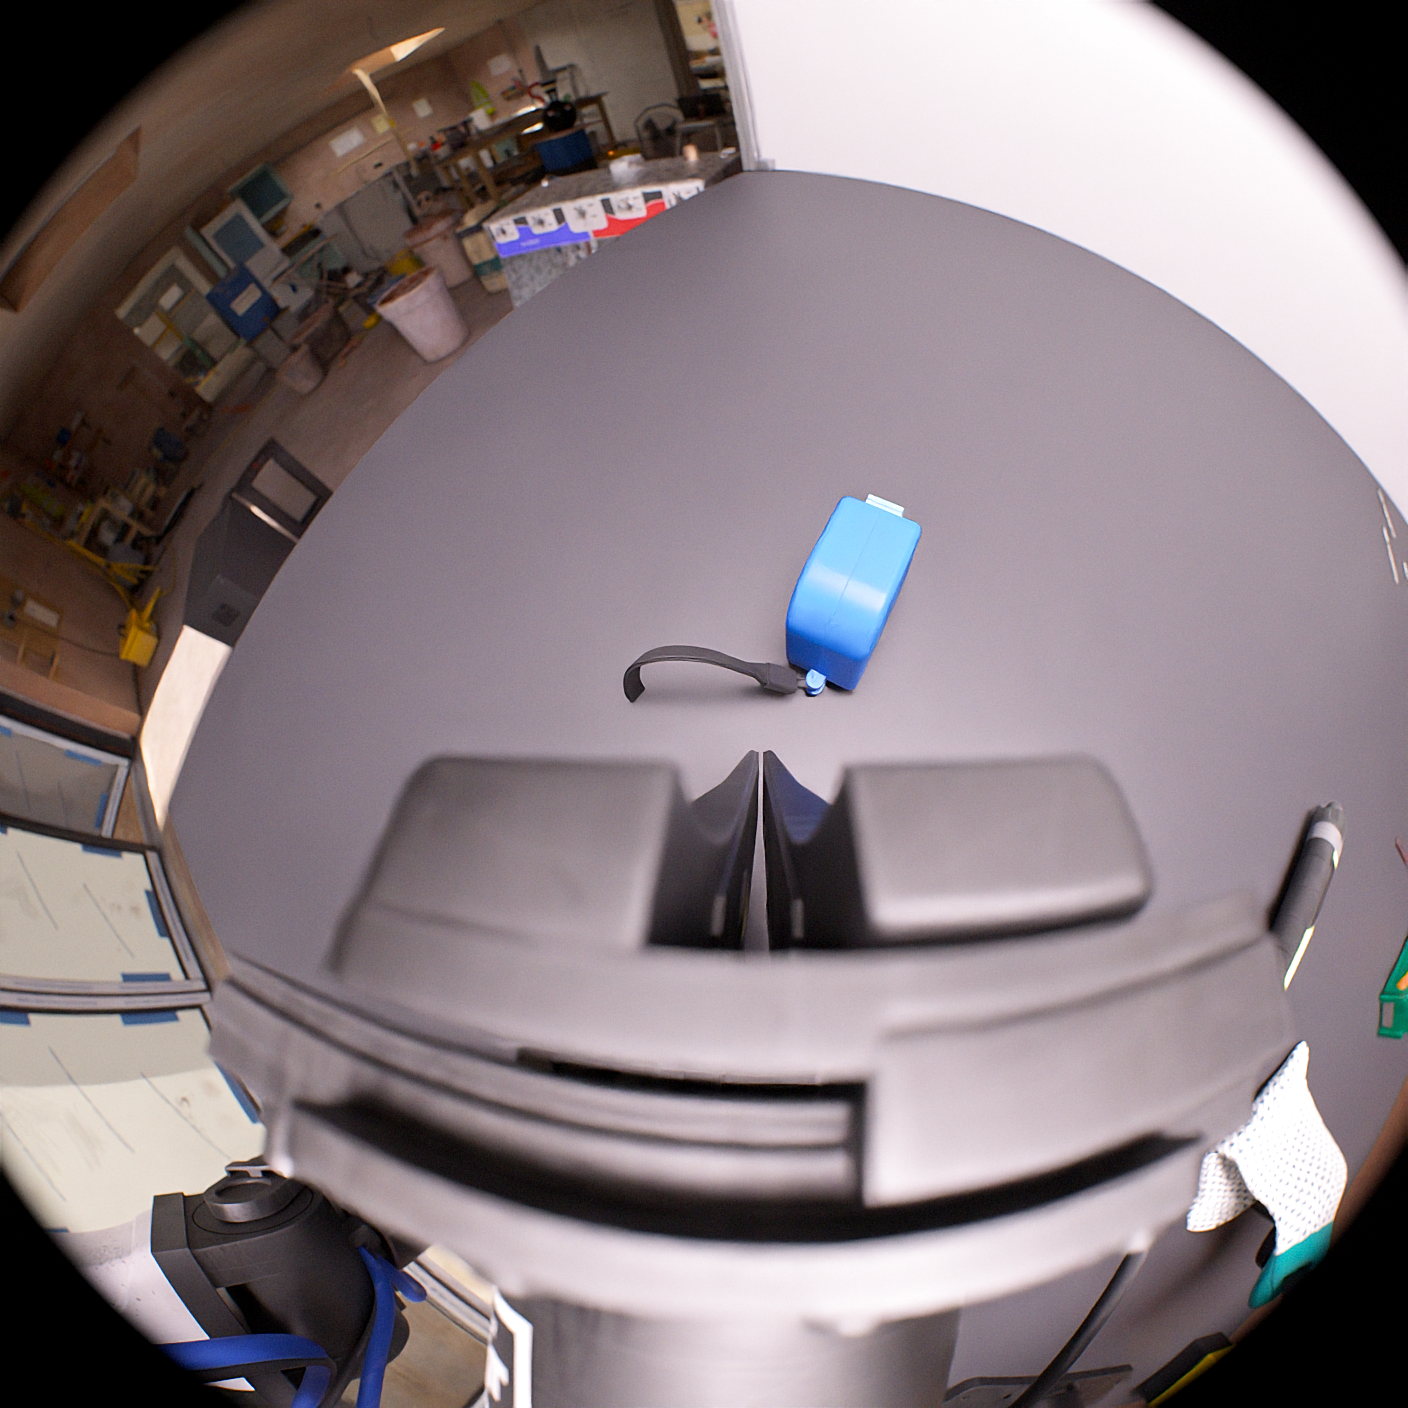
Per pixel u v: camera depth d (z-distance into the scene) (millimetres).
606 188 514
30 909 496
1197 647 161
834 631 149
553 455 260
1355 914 85
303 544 298
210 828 243
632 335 287
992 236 282
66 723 1196
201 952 1203
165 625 1925
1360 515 132
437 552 256
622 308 303
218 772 255
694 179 469
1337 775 115
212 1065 873
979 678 182
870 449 222
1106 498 191
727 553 218
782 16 153
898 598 198
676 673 206
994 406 219
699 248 322
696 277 303
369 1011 186
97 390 1764
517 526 248
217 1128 673
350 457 1771
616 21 1512
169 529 2380
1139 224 192
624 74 2273
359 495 296
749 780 104
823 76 226
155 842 1430
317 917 206
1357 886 89
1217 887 130
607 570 228
